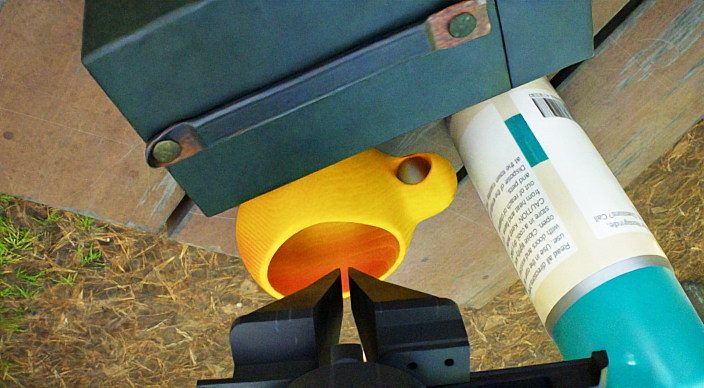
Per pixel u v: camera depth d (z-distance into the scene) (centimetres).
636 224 30.1
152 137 20.1
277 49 19.0
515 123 34.3
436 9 19.4
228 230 41.3
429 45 19.7
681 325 26.5
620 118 43.5
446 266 51.0
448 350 21.3
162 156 20.2
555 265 29.9
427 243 48.1
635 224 30.0
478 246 50.2
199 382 21.6
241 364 22.8
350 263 39.5
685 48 40.1
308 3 18.1
